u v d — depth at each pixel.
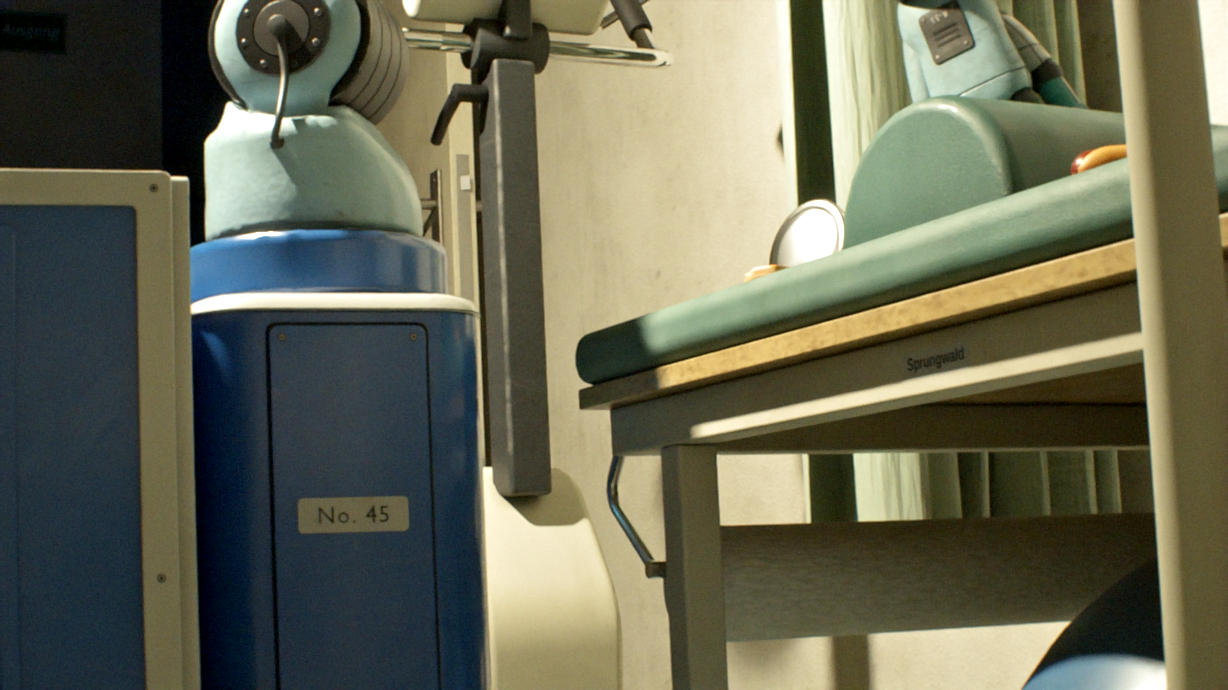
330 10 1.522
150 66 6.395
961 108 1.264
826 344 1.287
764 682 2.681
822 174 1.987
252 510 1.406
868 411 1.311
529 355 2.129
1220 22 1.907
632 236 3.054
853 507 1.900
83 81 6.301
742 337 1.387
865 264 1.238
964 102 1.268
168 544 1.231
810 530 1.589
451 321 1.468
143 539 1.227
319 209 1.493
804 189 1.978
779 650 2.647
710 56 2.837
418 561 1.432
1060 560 1.656
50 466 1.219
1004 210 1.114
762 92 2.704
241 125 1.515
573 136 3.250
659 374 1.497
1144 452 2.004
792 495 2.623
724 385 1.448
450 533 1.445
